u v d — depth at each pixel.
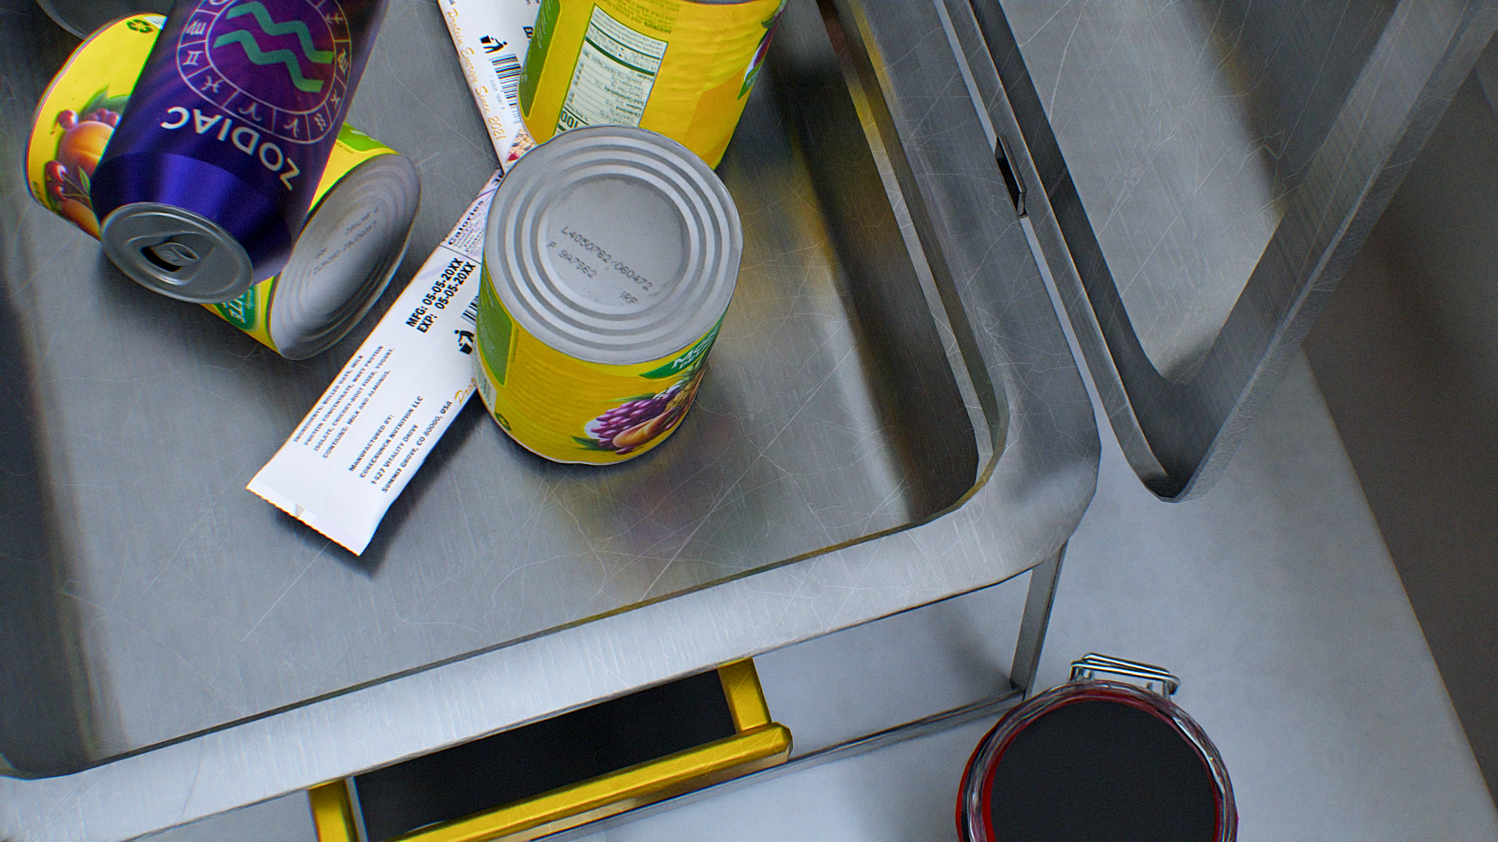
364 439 0.760
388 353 0.774
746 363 0.793
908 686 0.858
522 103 0.798
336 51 0.708
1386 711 0.854
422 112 0.834
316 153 0.695
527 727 0.823
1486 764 1.022
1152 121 0.710
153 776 0.632
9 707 0.694
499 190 0.689
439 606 0.756
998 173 0.711
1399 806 0.839
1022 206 0.725
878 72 0.728
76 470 0.776
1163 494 0.673
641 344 0.681
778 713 0.854
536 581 0.760
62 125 0.750
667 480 0.774
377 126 0.832
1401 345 0.990
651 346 0.681
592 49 0.747
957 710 0.829
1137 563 0.878
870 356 0.790
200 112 0.670
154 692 0.744
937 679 0.859
